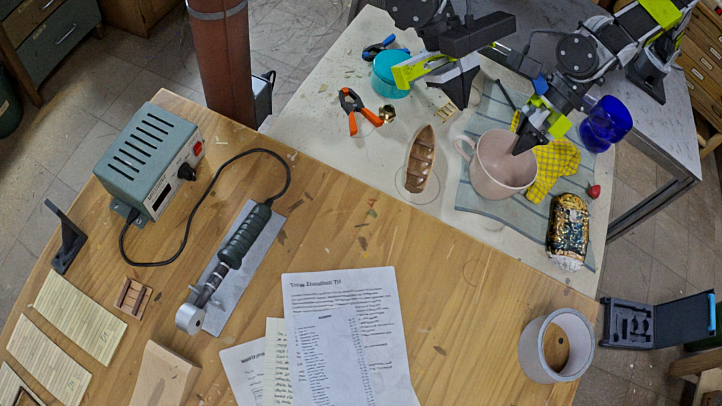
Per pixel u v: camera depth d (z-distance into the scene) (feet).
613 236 3.661
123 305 1.603
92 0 4.725
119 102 5.056
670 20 1.529
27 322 1.473
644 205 3.177
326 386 1.600
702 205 5.844
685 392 4.300
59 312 1.530
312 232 1.875
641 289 4.921
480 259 1.925
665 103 2.751
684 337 4.026
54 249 1.654
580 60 1.560
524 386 1.692
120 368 1.502
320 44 5.858
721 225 5.759
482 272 1.899
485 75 2.521
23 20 3.647
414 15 1.544
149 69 5.338
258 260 1.781
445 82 1.836
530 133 1.925
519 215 2.123
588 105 2.627
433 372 1.684
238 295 1.707
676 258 5.241
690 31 4.485
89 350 1.493
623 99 2.624
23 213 4.217
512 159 2.124
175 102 2.067
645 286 4.950
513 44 2.626
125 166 1.625
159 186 1.661
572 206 2.102
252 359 1.613
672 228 5.469
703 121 6.368
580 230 2.046
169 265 1.723
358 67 2.393
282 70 5.565
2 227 4.082
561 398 1.679
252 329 1.667
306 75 5.575
